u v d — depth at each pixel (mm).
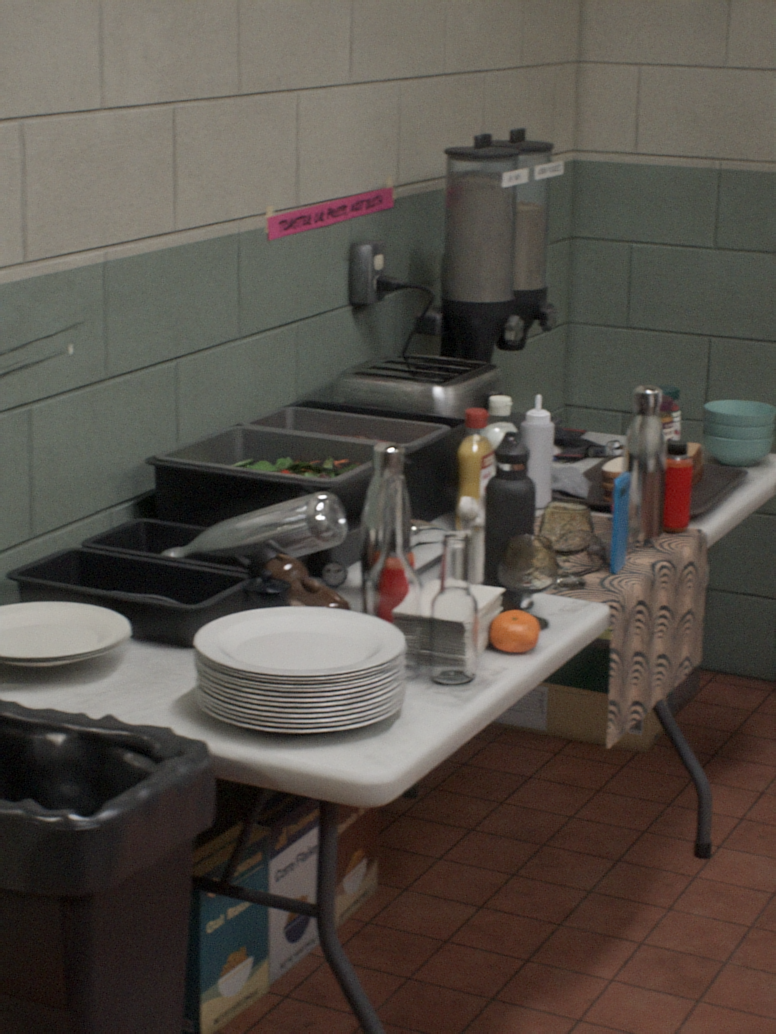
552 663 2820
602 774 4322
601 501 3508
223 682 2457
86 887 2177
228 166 3390
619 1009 3353
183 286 3312
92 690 2624
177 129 3234
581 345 4918
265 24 3439
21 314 2925
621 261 4825
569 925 3642
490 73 4310
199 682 2515
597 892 3774
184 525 3147
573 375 4945
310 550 2920
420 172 4063
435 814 4105
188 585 2934
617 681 3070
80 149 3003
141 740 2406
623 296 4843
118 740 2425
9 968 2261
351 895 3654
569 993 3402
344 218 3790
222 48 3324
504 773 4318
